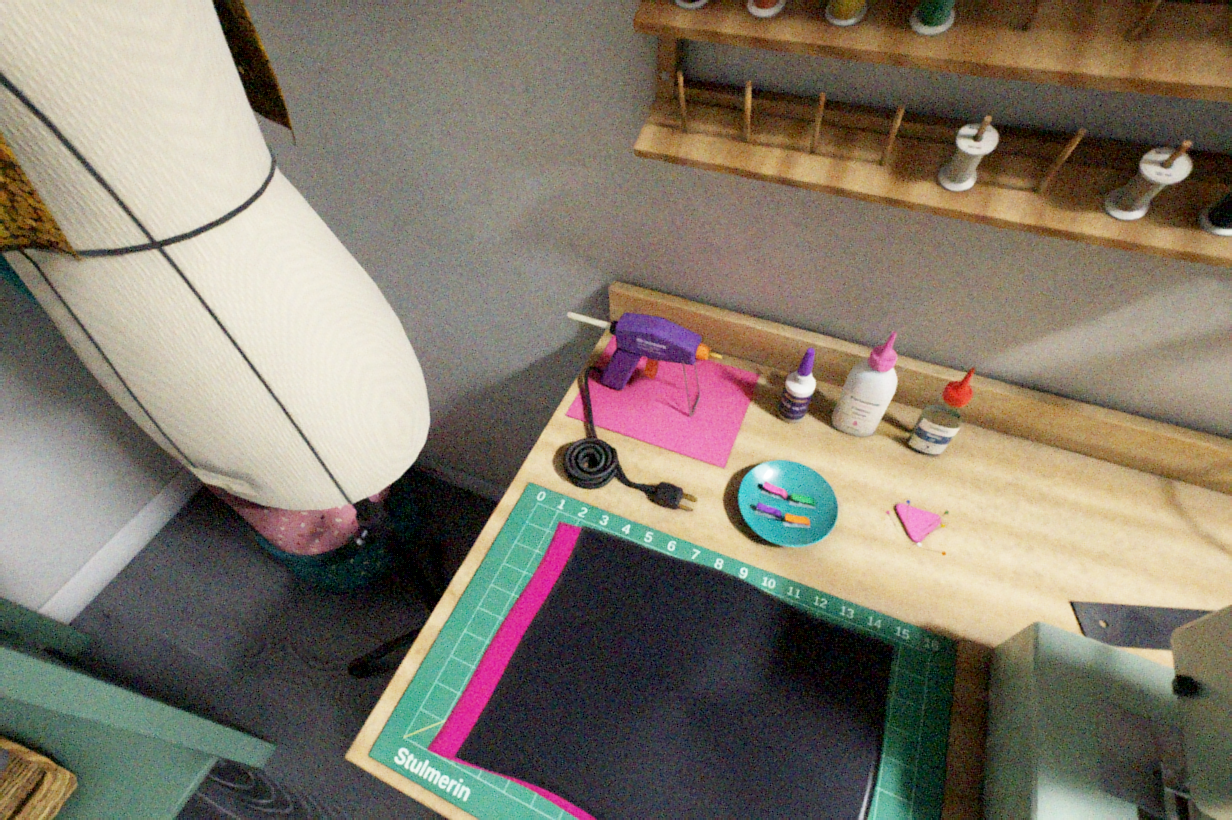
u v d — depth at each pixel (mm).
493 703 542
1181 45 381
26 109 327
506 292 914
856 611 578
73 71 323
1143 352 584
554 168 708
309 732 1230
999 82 473
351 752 527
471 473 1486
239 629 1366
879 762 502
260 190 447
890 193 496
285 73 770
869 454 688
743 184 625
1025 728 450
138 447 1423
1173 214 448
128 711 873
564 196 733
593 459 701
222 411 515
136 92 348
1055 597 581
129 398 548
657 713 531
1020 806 426
